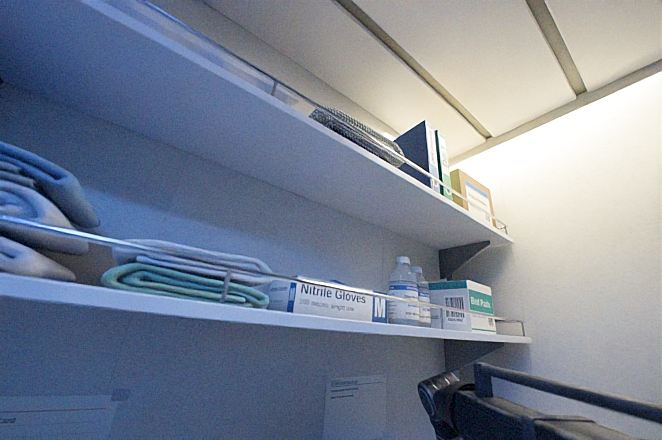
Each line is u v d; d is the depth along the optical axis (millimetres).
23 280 198
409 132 813
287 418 522
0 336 329
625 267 632
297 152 512
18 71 375
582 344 658
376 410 652
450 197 728
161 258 299
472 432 335
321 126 453
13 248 229
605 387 599
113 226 438
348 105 929
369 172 554
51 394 343
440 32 690
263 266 374
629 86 722
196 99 404
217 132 476
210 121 449
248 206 599
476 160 1091
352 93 914
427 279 929
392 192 625
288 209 661
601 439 200
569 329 689
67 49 335
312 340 603
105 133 466
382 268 806
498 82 809
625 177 680
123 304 233
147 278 298
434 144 758
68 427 343
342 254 726
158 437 397
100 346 387
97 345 386
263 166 572
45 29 310
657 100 664
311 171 573
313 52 784
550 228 797
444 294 733
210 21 673
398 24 683
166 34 363
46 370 346
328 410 576
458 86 841
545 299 755
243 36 726
